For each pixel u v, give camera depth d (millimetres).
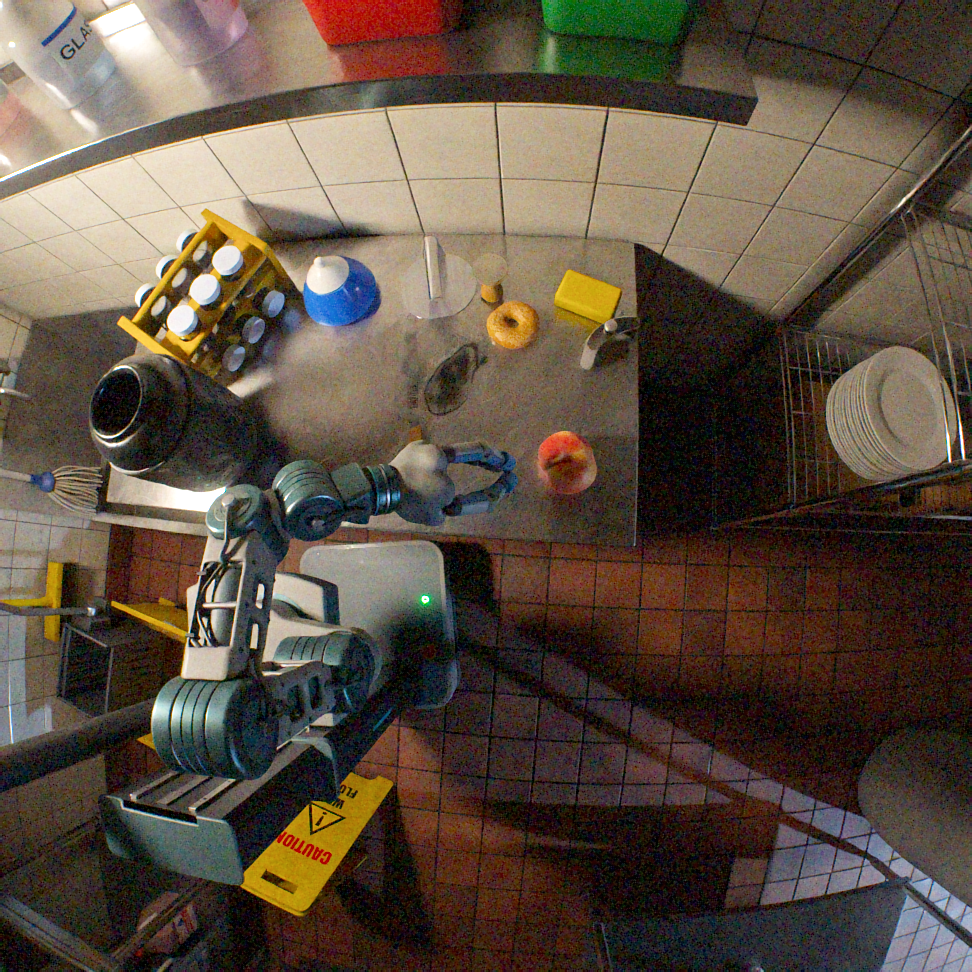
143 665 1329
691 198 719
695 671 1575
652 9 270
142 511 1753
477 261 767
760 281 923
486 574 1679
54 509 1367
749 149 586
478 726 1597
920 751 1219
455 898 1488
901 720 1465
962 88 359
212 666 398
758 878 1412
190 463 640
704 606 1609
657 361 1413
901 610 1541
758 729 1520
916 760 1200
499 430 817
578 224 833
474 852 1521
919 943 1242
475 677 1625
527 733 1582
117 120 338
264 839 503
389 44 321
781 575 1603
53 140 348
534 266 862
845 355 1180
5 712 1091
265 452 840
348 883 1518
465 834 1532
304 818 1279
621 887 1455
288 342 872
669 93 305
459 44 315
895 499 1126
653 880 1451
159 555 1770
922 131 450
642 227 818
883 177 558
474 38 316
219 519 479
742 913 1178
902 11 302
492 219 841
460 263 870
